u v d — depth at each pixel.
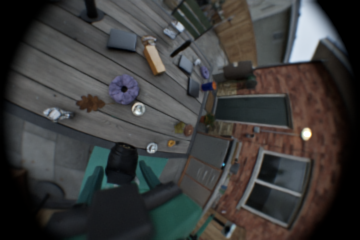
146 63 0.259
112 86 0.175
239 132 1.514
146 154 0.299
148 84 0.282
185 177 1.450
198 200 0.974
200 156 1.412
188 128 0.445
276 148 0.799
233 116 1.827
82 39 0.081
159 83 0.314
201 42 1.721
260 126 1.180
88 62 0.120
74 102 0.114
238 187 1.011
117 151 0.093
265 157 1.420
